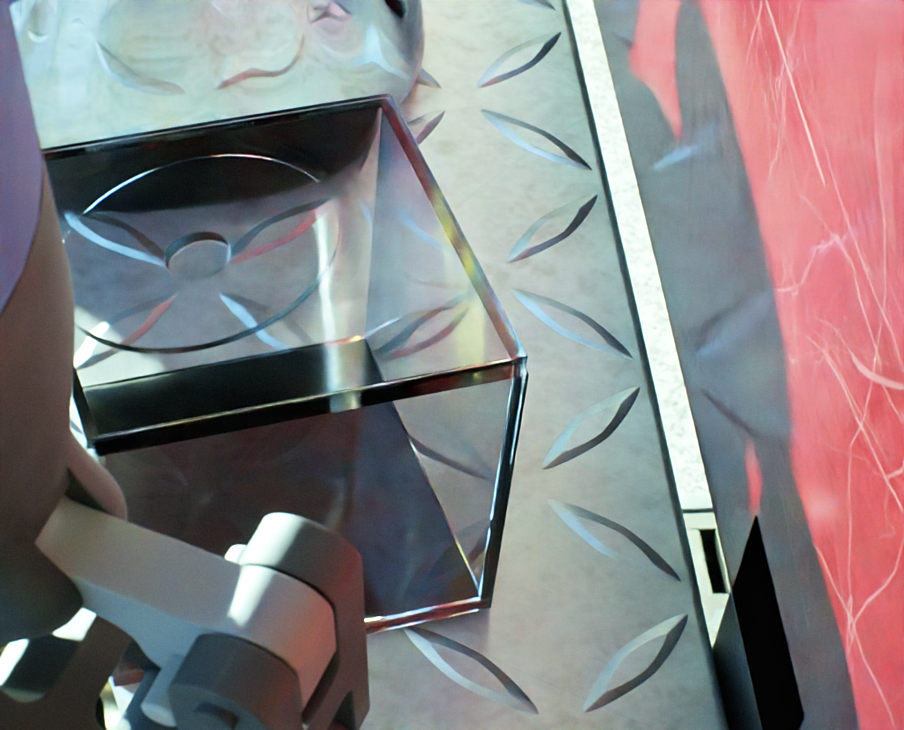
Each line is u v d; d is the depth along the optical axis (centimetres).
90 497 25.5
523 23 58.6
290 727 25.8
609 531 47.2
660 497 47.9
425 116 55.8
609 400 49.7
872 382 35.4
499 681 44.4
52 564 25.1
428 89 56.6
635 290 124.8
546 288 52.0
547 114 56.2
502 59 57.6
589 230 53.4
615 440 48.9
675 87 48.6
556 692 44.3
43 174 22.6
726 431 44.9
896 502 34.4
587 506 47.6
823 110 37.7
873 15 34.8
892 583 34.6
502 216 53.5
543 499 47.7
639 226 128.4
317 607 25.2
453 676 44.4
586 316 51.4
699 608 46.0
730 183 44.1
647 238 127.7
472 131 55.6
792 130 39.6
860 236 35.9
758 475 42.5
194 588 25.2
